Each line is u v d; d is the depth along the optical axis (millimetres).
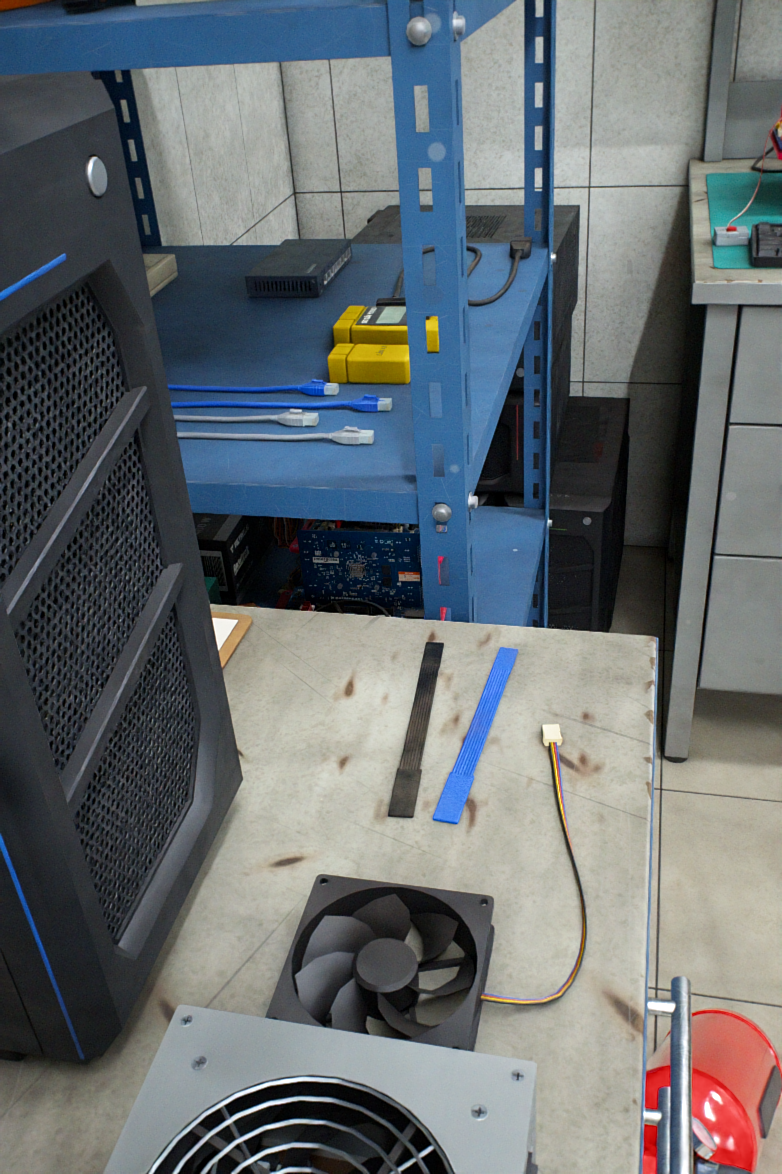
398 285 1273
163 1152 369
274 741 678
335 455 907
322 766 655
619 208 2073
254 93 1950
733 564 1614
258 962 536
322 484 863
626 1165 438
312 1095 399
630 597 2294
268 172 2046
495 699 694
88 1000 454
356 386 1033
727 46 1848
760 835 1703
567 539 1899
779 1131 1301
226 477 886
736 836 1705
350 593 1227
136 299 442
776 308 1396
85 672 491
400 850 593
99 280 424
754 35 1866
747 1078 1118
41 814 399
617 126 1994
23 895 413
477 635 759
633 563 2407
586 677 710
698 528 1603
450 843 594
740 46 1880
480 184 2107
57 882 417
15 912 421
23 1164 456
